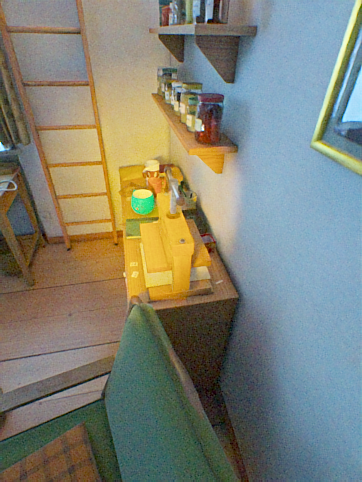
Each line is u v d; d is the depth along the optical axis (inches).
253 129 30.20
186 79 56.31
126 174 69.70
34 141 70.61
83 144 78.57
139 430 26.99
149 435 24.99
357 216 17.62
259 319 33.82
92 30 63.54
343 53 16.56
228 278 41.19
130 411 29.13
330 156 18.46
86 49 61.21
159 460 23.22
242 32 27.11
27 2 58.55
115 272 85.77
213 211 47.69
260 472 38.82
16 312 72.85
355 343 18.90
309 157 21.59
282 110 24.49
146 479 25.45
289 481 30.52
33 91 68.43
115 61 68.07
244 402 42.33
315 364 23.61
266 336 32.40
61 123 74.10
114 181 87.39
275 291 29.15
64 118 73.51
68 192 86.52
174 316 38.69
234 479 19.07
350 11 16.56
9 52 58.86
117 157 82.86
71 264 88.32
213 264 43.64
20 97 68.64
